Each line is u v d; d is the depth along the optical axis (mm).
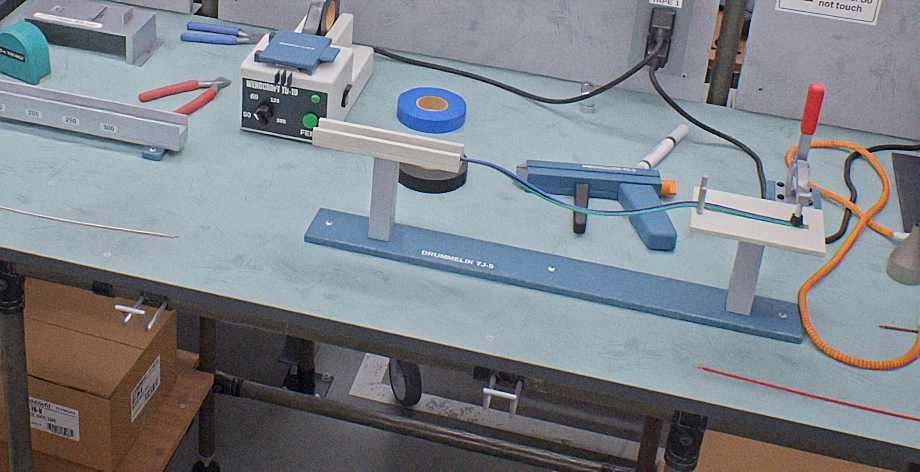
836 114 1779
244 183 1582
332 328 1366
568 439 2523
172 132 1610
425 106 1768
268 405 2560
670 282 1435
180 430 2144
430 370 2679
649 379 1305
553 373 1315
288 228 1503
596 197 1596
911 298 1451
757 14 1752
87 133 1665
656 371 1317
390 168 1433
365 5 1900
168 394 2218
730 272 1475
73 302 2179
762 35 1762
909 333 1395
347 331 1362
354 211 1542
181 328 2752
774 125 1786
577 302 1410
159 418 2166
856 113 1771
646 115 1791
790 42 1756
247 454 2440
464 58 1892
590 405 2613
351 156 1652
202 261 1437
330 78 1629
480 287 1424
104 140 1652
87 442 2041
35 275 1460
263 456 2438
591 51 1836
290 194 1566
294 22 1942
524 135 1723
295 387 2602
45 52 1773
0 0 1928
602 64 1840
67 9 1879
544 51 1855
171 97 1760
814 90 1353
